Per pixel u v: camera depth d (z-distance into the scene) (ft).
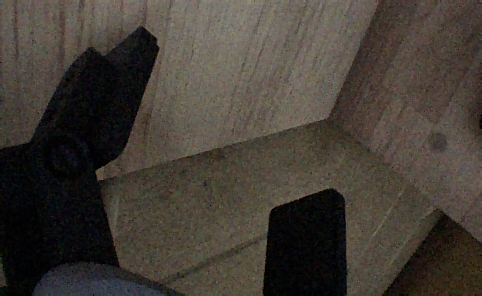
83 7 0.451
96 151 0.307
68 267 0.246
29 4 0.412
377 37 0.819
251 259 1.359
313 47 0.755
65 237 0.262
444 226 3.242
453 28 0.705
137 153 0.642
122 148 0.317
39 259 0.315
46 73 0.471
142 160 0.658
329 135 1.166
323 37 0.755
